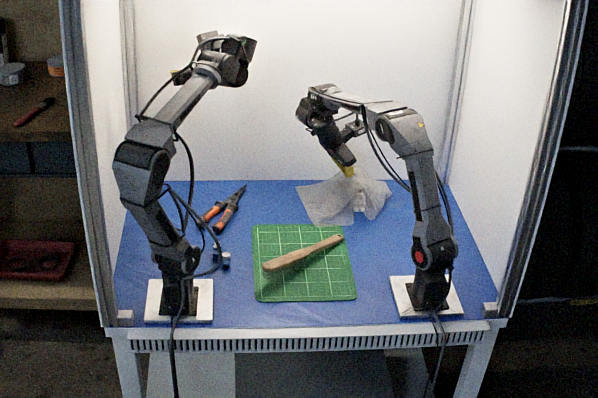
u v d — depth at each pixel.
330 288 1.610
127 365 1.555
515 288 1.492
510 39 1.505
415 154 1.453
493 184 1.649
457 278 1.658
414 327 1.515
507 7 1.508
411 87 1.869
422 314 1.530
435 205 1.487
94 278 1.398
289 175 1.997
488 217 1.685
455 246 1.508
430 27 1.775
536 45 1.367
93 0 1.339
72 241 2.768
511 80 1.514
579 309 2.781
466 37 1.771
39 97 2.223
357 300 1.582
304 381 1.836
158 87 1.820
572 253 2.399
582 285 2.464
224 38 1.415
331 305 1.565
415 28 1.775
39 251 2.696
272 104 1.871
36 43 2.454
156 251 1.446
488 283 1.644
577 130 2.121
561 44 1.186
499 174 1.608
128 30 1.696
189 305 1.494
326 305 1.565
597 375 2.455
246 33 1.755
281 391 1.803
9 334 2.544
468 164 1.832
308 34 1.768
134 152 1.241
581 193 2.400
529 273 2.403
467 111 1.829
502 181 1.590
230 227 1.802
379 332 1.500
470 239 1.793
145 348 1.477
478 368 1.643
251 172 1.983
